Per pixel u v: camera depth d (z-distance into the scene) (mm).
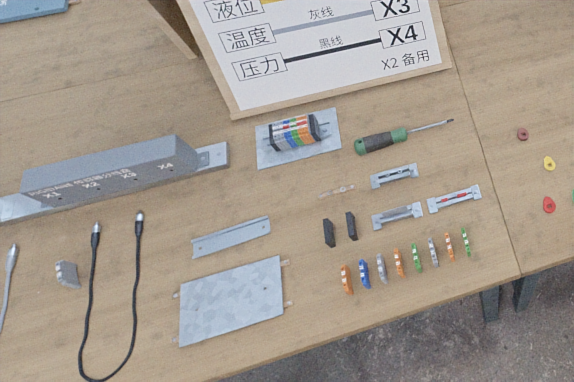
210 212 916
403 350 1510
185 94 1045
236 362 791
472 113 1051
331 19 983
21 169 943
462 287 866
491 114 1052
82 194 878
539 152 1010
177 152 879
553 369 1501
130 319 817
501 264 889
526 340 1540
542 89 1091
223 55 953
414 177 967
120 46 1102
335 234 905
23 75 1052
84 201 901
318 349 1501
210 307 823
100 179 859
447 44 1145
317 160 979
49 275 847
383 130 1021
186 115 1019
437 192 955
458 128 1031
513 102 1070
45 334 800
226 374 785
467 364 1498
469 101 1067
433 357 1504
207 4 905
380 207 935
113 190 898
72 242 877
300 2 951
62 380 768
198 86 1057
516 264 891
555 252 905
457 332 1543
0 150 961
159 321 817
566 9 1218
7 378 766
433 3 1030
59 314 816
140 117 1012
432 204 936
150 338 803
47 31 1115
